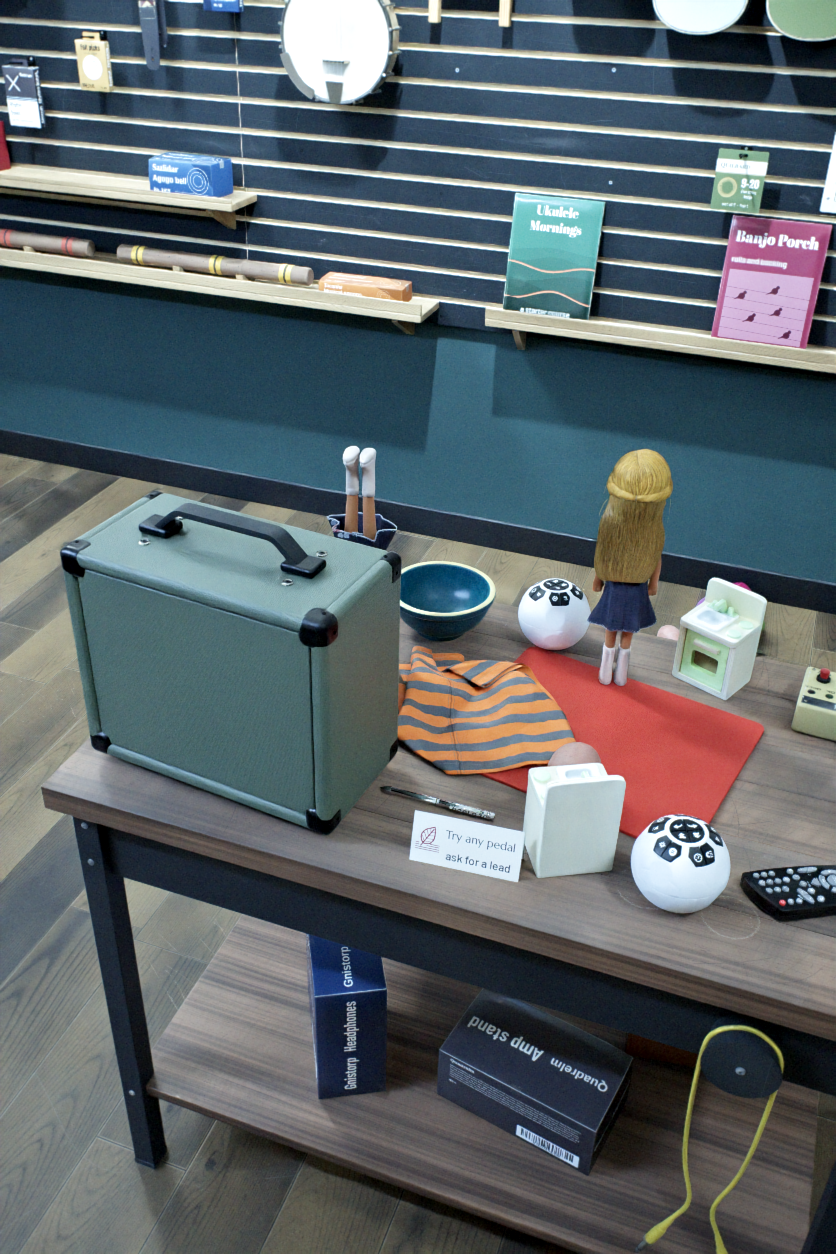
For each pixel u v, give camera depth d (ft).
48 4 10.001
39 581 10.486
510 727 4.591
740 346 9.074
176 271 10.482
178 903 7.163
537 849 3.933
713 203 8.764
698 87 8.550
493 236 9.655
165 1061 5.468
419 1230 5.430
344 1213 5.492
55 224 11.110
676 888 3.691
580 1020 5.727
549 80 8.887
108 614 4.014
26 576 10.558
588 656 5.163
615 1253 4.736
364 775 4.189
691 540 10.488
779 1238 4.806
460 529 11.244
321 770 3.886
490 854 3.955
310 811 4.023
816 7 7.738
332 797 3.970
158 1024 6.389
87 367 11.899
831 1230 4.110
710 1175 5.039
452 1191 4.948
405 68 9.219
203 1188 5.582
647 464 4.344
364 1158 5.069
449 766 4.432
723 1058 3.730
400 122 9.449
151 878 4.539
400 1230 5.428
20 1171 5.634
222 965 5.969
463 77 9.098
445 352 10.406
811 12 7.762
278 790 4.058
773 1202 4.940
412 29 9.052
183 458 12.056
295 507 11.810
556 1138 5.012
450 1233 5.421
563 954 3.785
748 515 10.173
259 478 11.786
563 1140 4.992
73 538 11.204
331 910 4.251
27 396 12.374
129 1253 5.306
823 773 4.495
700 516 10.339
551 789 3.750
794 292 8.919
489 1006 5.387
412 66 9.193
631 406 10.046
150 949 6.844
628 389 9.978
